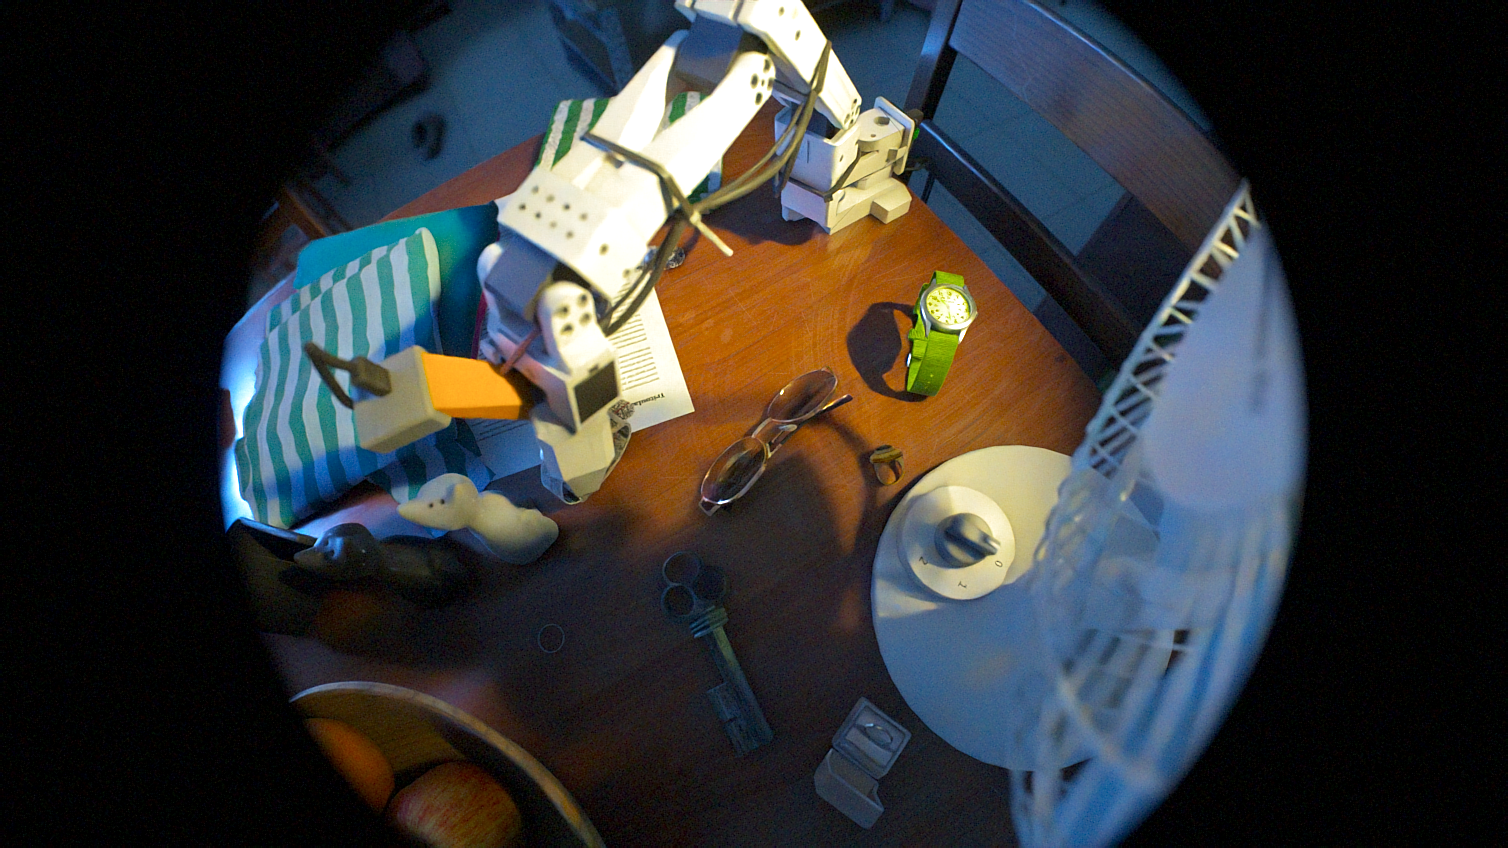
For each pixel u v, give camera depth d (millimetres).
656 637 305
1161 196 320
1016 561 276
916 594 287
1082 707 256
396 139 1657
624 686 295
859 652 297
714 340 381
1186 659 62
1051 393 352
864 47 1686
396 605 317
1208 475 74
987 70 395
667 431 355
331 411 337
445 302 368
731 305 391
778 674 295
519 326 212
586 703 292
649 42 1496
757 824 264
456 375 203
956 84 1591
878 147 359
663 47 202
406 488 341
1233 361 80
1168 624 70
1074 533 127
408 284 362
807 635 302
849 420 352
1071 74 332
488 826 201
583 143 196
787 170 271
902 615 286
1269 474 59
